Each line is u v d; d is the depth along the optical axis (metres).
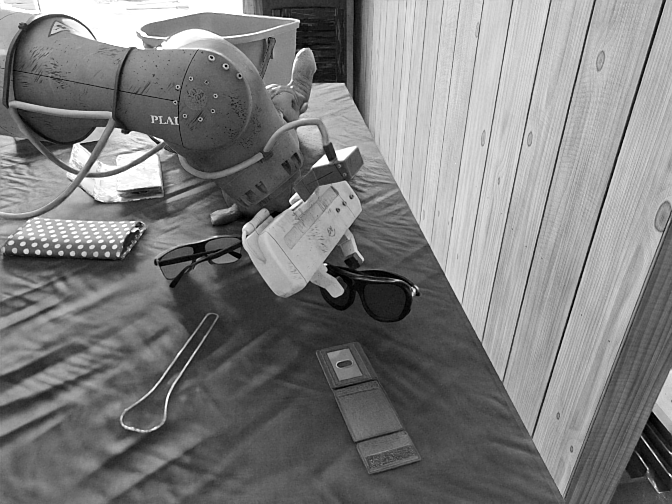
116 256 0.849
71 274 0.821
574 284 1.127
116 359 0.663
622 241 0.964
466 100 1.665
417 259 0.869
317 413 0.594
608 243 1.005
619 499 1.473
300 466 0.536
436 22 1.902
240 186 0.592
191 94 0.515
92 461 0.538
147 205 1.022
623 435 1.120
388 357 0.672
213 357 0.668
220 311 0.747
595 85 1.015
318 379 0.638
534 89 1.244
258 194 0.594
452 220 1.862
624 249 0.960
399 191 1.089
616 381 1.026
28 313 0.738
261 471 0.531
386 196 1.068
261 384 0.630
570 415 1.173
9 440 0.559
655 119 0.865
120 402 0.604
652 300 0.926
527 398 1.373
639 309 0.934
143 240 0.910
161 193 1.054
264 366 0.656
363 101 3.380
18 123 0.541
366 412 0.591
